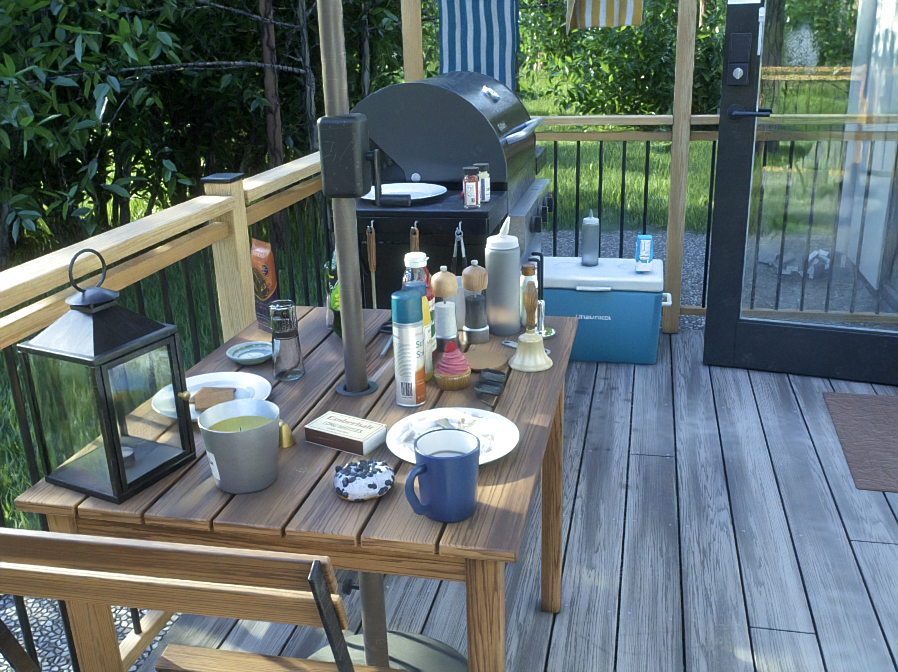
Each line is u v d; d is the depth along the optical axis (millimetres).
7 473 2853
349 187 1366
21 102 3633
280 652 1944
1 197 4184
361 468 1179
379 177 1381
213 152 5912
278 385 1542
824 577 2135
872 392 3184
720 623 1984
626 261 3647
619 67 14255
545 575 2008
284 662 1237
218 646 1966
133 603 867
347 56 5652
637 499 2519
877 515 2393
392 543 1065
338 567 1133
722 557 2230
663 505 2483
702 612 2024
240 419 1230
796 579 2131
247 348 1691
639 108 15055
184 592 836
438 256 2659
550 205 2958
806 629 1953
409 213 2282
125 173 5672
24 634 1481
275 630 2011
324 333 1803
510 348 1685
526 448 1281
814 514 2410
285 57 5450
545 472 1919
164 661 1248
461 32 3597
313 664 1231
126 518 1146
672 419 3022
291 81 6064
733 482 2593
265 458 1171
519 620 2019
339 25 1307
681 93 3514
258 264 1762
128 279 1712
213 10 5531
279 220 5594
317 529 1088
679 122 3553
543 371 1567
